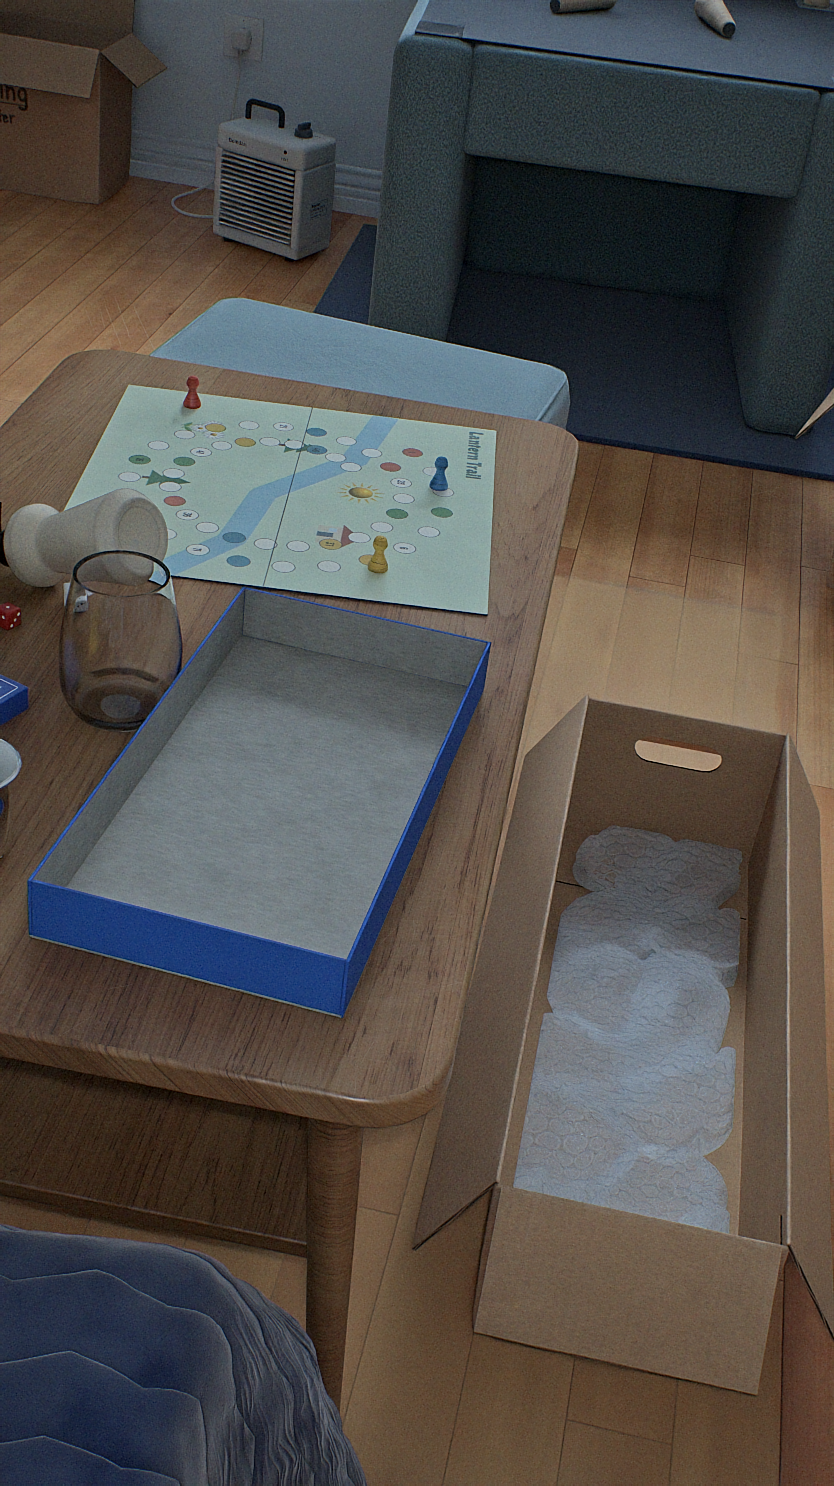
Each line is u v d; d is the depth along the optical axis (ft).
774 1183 4.391
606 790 6.203
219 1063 3.208
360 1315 4.461
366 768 4.037
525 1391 4.327
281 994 3.346
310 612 4.382
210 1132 4.159
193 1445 2.887
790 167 8.694
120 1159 4.060
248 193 10.972
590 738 6.094
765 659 7.521
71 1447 2.749
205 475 5.222
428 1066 3.262
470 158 9.646
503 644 4.597
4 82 11.080
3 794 3.503
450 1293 4.551
